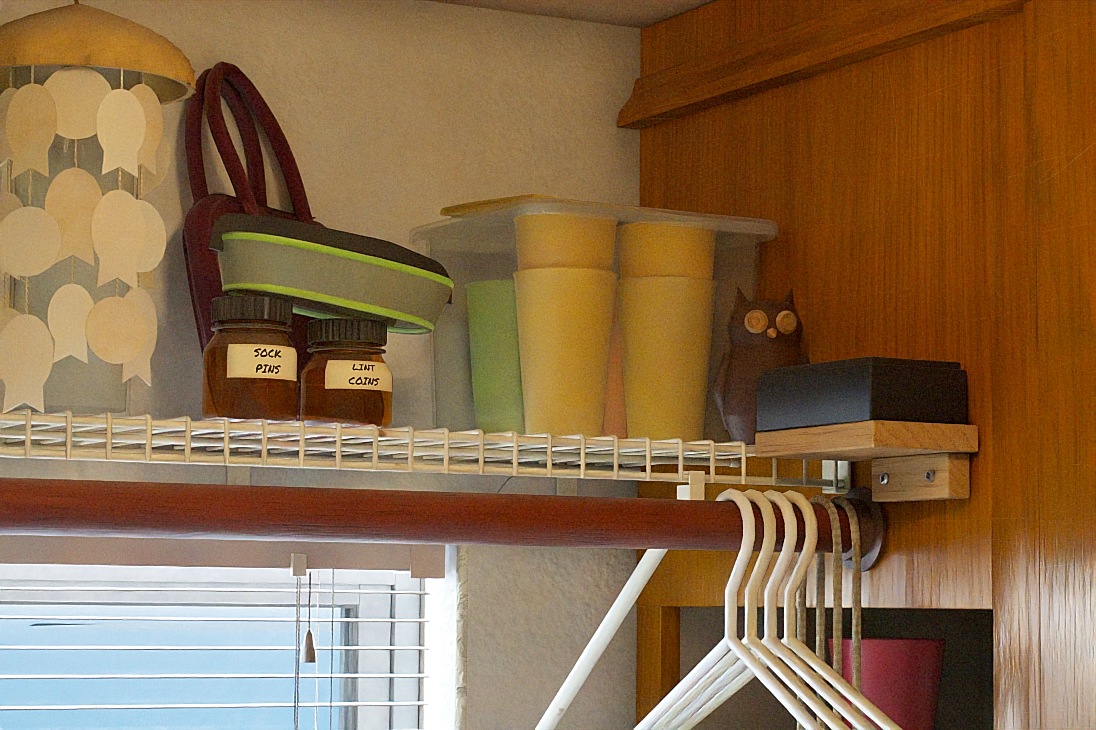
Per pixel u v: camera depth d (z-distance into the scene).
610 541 1.736
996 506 1.715
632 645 2.118
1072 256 1.629
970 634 2.252
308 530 1.633
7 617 1.898
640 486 2.124
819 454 1.773
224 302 1.695
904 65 1.831
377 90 2.048
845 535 1.818
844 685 1.749
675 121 2.105
